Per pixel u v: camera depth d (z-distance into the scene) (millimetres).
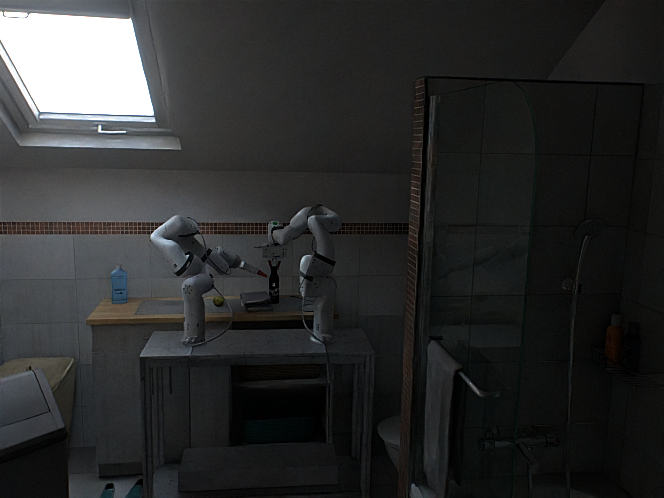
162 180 3427
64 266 3421
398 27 2453
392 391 3853
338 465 3178
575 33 2555
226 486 2937
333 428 3836
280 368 3372
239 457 3037
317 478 2985
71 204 3377
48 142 3135
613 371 2130
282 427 3433
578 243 2128
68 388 3337
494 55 2654
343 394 3806
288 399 3696
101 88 2904
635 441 2203
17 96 2876
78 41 2600
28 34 2547
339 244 3636
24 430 2360
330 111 2976
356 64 2653
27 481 2369
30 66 2733
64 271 3426
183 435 3278
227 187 3487
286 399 3695
